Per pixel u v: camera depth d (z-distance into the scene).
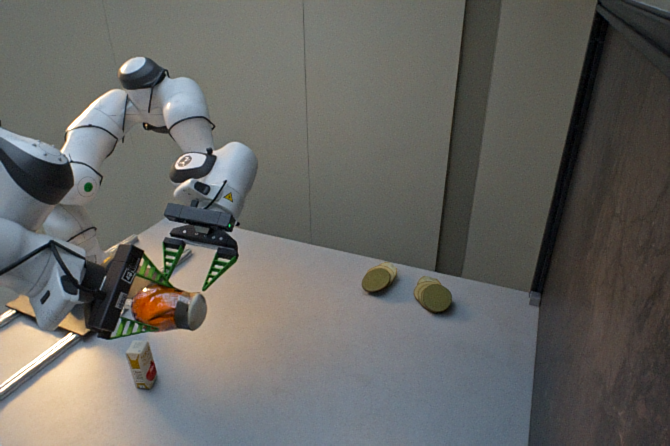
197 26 1.725
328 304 1.266
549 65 1.341
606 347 0.452
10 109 2.381
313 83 1.642
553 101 1.379
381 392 0.998
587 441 0.448
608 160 0.647
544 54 1.334
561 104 1.374
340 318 1.214
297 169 1.831
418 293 1.266
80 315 1.183
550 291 1.057
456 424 0.926
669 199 0.351
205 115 1.126
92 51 1.984
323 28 1.539
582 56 1.298
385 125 1.604
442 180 1.610
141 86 1.156
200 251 1.508
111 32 1.898
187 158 0.964
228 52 1.722
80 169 1.065
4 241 0.581
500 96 1.433
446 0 1.356
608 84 0.785
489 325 1.188
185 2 1.700
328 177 1.790
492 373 1.044
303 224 1.941
